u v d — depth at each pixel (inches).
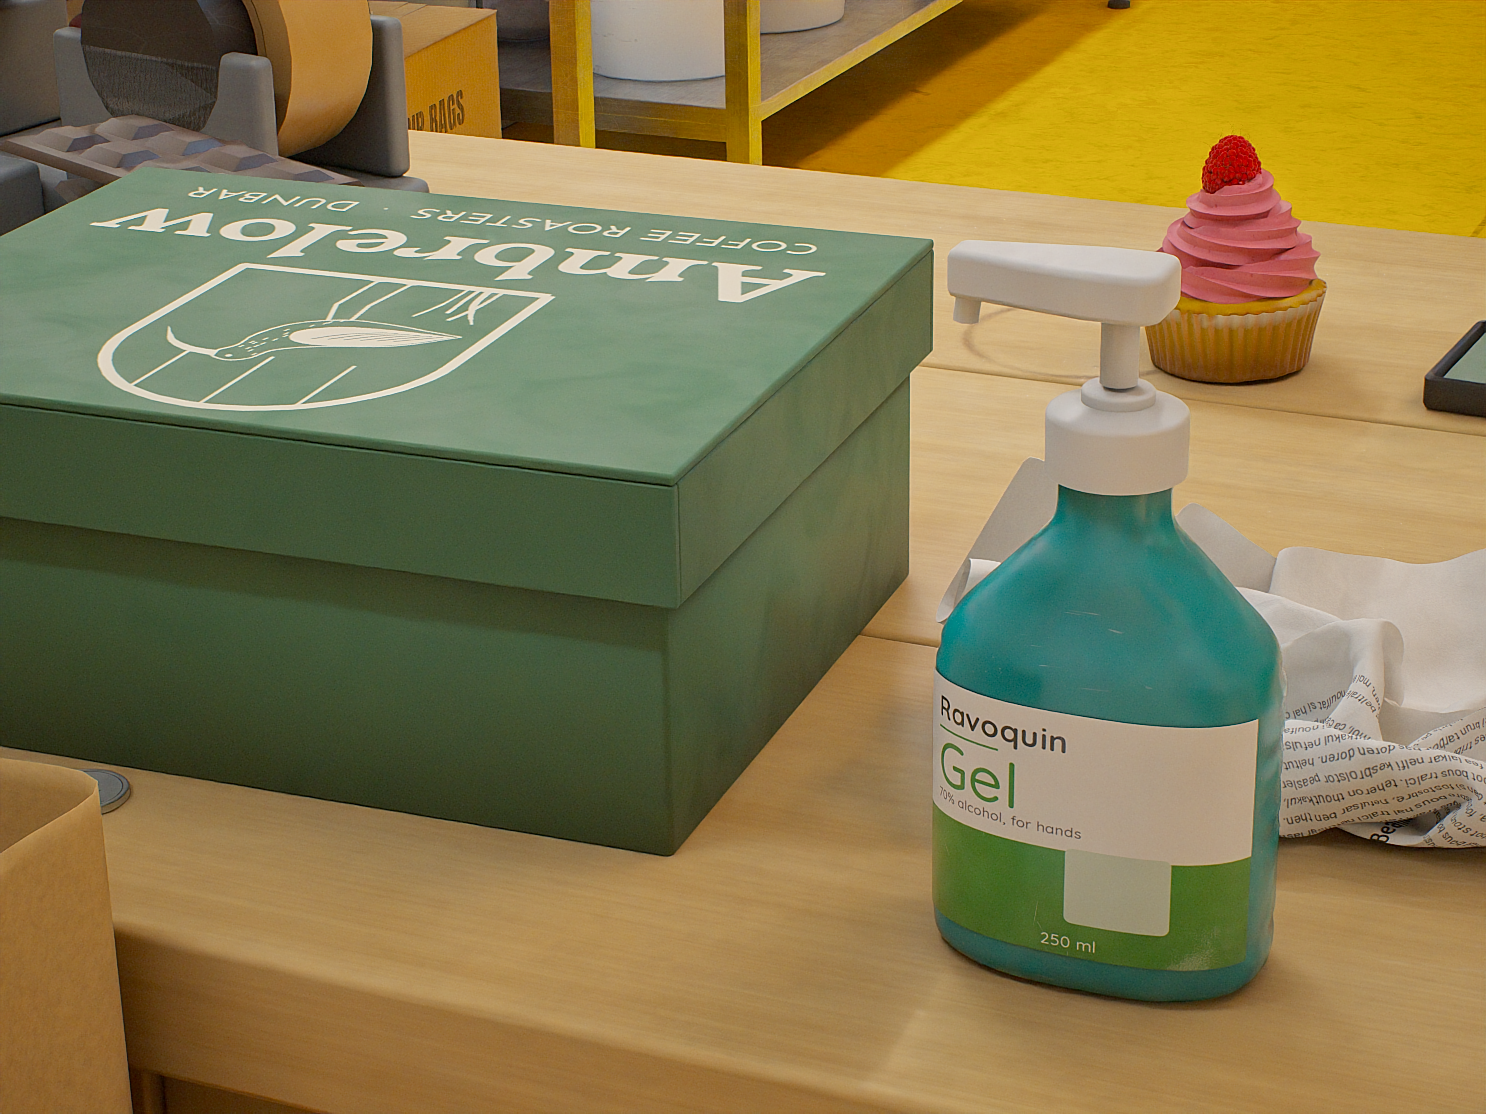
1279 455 39.96
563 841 30.45
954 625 27.20
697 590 29.83
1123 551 26.29
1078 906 27.14
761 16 180.36
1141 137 191.39
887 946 28.44
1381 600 33.96
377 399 30.36
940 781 27.65
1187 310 42.03
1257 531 37.58
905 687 33.62
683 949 28.45
